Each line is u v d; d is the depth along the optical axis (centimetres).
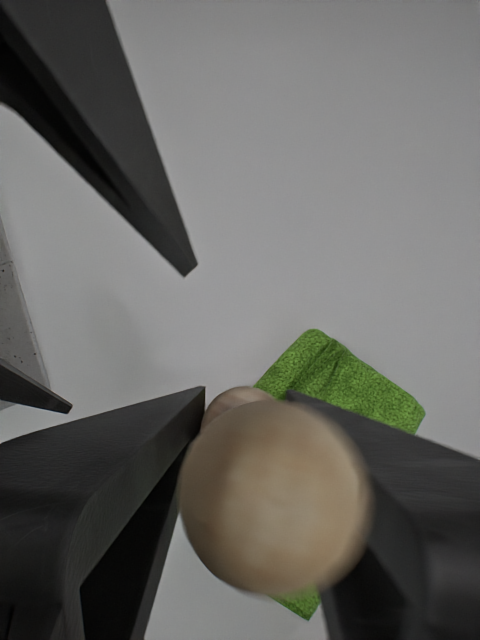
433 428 39.6
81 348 42.3
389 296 43.3
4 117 50.1
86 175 10.6
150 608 8.6
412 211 45.9
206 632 35.4
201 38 53.0
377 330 42.3
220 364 41.6
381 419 36.8
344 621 7.7
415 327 42.3
